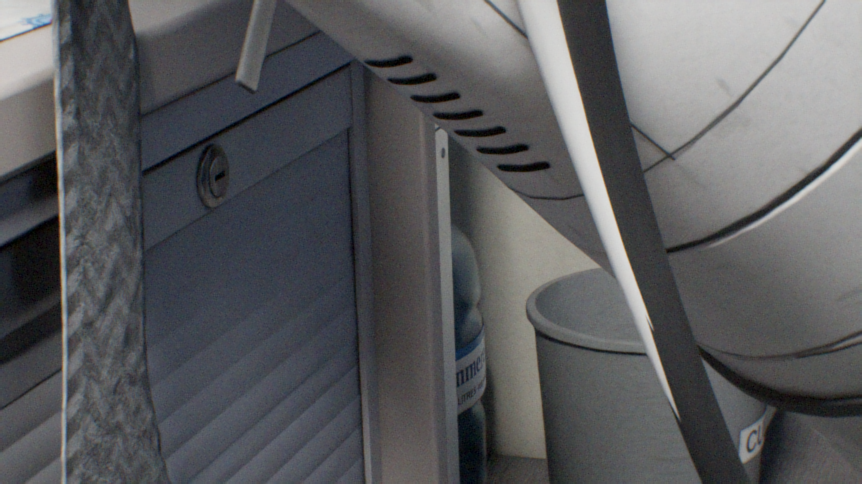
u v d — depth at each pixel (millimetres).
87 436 652
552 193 300
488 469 2052
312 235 914
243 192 840
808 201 287
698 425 282
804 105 278
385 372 991
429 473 999
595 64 256
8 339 671
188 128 752
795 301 303
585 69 257
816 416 337
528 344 2039
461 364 1805
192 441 810
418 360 983
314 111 894
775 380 327
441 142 1536
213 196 794
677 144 281
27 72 638
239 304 844
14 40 694
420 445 996
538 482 2015
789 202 288
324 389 941
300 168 895
